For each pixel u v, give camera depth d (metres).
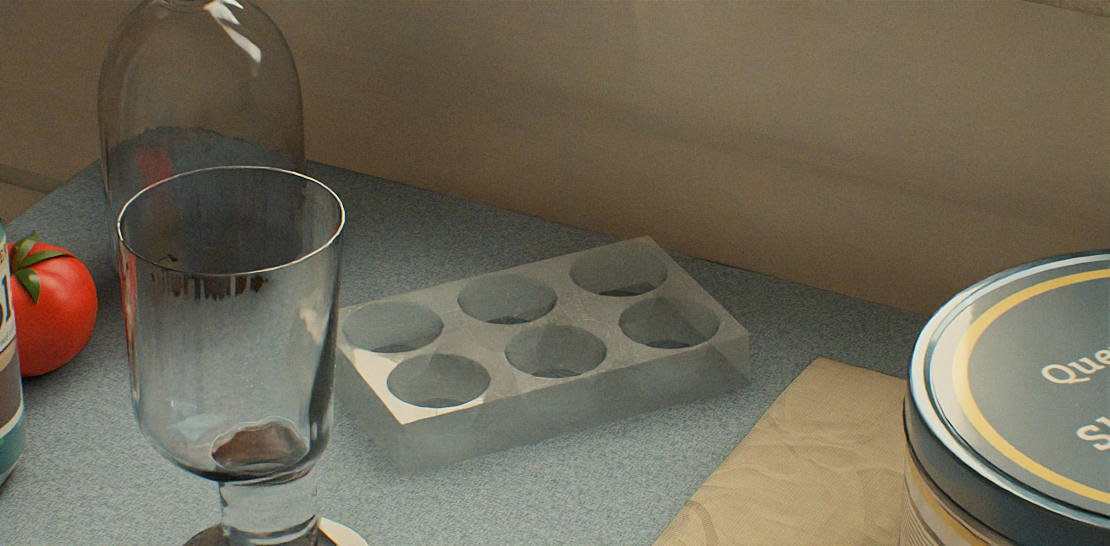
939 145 1.232
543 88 1.312
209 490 1.105
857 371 1.172
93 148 1.452
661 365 1.180
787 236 1.287
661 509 1.095
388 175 1.374
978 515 0.974
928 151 1.236
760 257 1.298
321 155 1.388
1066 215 1.219
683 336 1.199
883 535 1.076
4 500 1.100
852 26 1.226
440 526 1.086
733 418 1.147
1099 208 1.210
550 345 1.193
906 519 1.034
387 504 1.098
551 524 1.087
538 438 1.135
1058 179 1.213
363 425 1.143
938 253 1.255
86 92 1.438
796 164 1.268
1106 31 1.174
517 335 1.200
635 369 1.178
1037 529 0.956
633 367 1.179
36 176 1.350
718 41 1.259
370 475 1.114
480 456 1.125
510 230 1.274
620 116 1.300
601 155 1.314
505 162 1.340
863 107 1.241
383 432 1.139
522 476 1.113
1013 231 1.234
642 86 1.287
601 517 1.090
